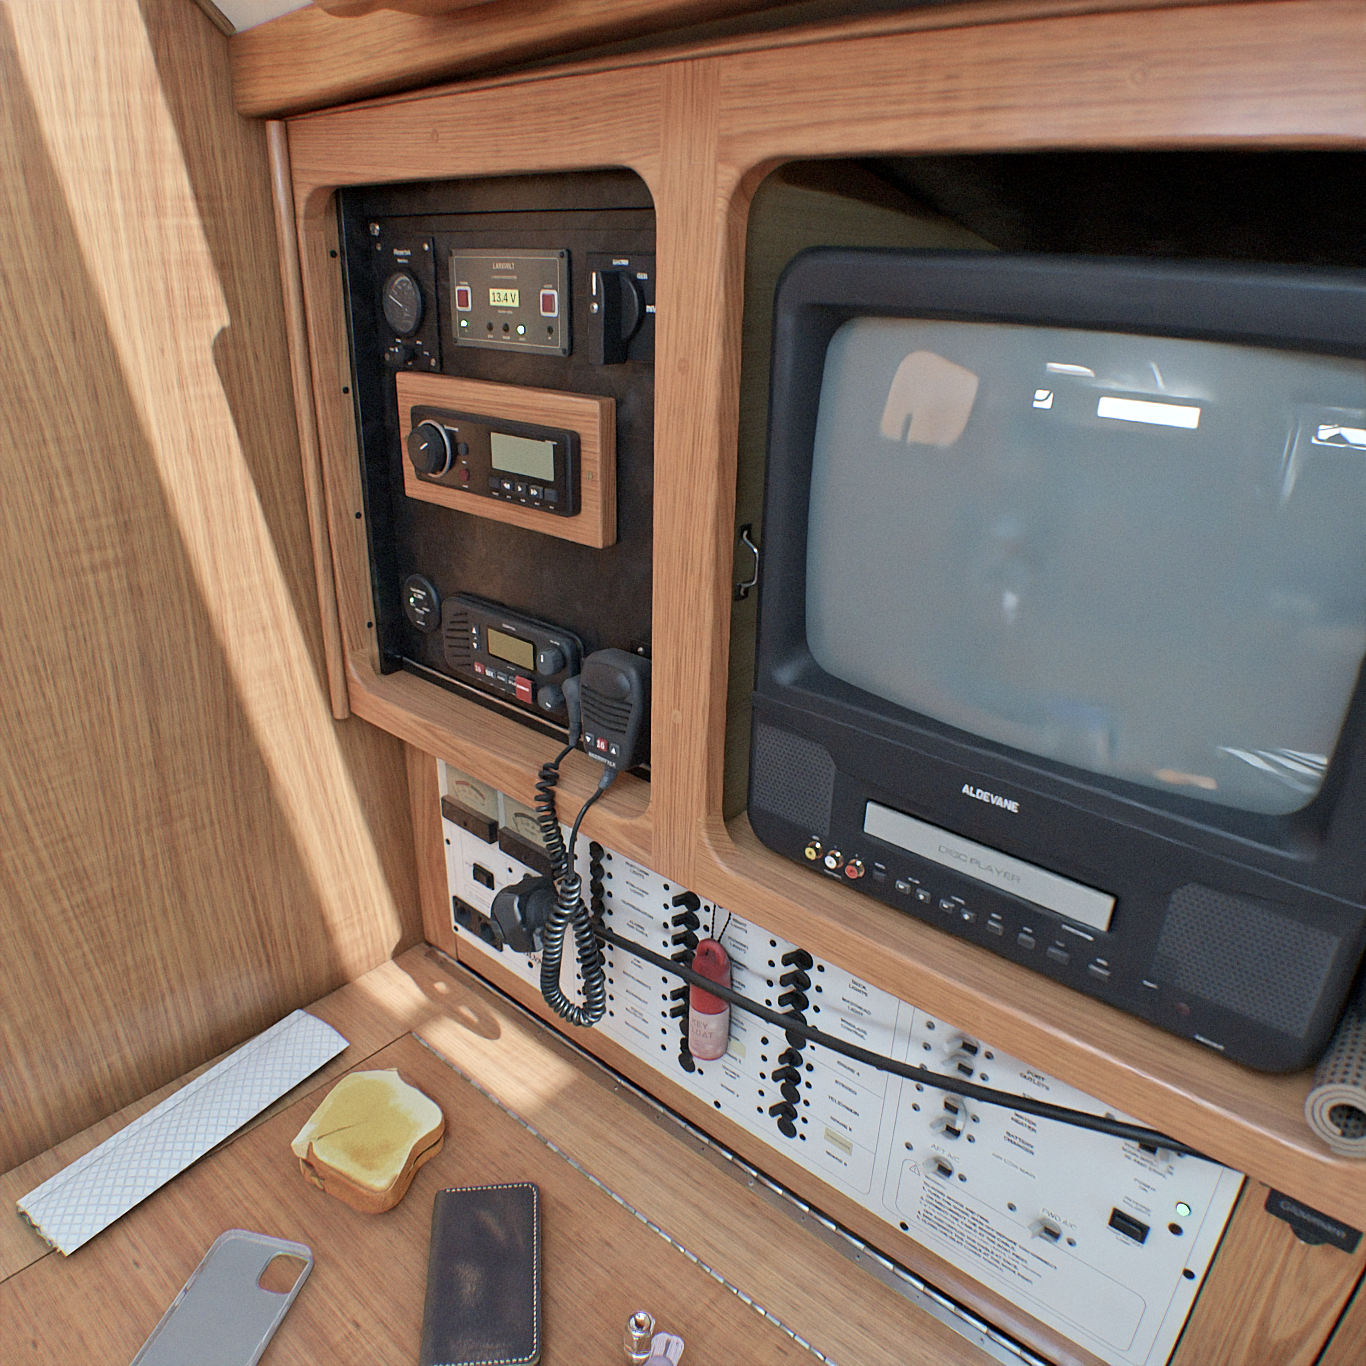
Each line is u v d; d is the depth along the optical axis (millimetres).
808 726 581
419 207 718
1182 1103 465
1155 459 418
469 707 850
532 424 676
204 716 805
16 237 610
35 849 728
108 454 692
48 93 599
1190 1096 463
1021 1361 654
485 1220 734
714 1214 763
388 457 841
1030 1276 633
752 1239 743
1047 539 456
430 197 707
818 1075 712
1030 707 492
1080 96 368
